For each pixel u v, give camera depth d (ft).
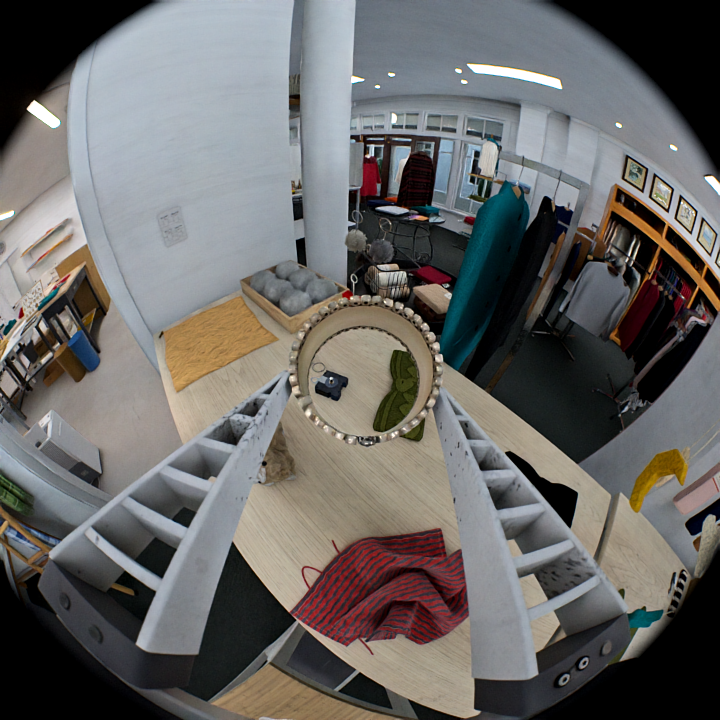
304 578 0.877
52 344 4.986
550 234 1.304
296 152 9.631
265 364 1.859
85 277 5.816
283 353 1.947
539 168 1.146
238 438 0.256
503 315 1.489
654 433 1.135
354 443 0.303
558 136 5.534
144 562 2.261
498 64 2.897
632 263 5.296
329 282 2.342
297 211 16.958
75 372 4.620
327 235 3.249
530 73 2.492
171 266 2.003
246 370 1.809
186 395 1.609
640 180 3.174
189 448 0.191
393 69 5.804
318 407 1.613
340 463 1.351
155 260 1.827
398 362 1.856
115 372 5.288
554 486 1.121
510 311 1.463
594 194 6.054
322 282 2.267
